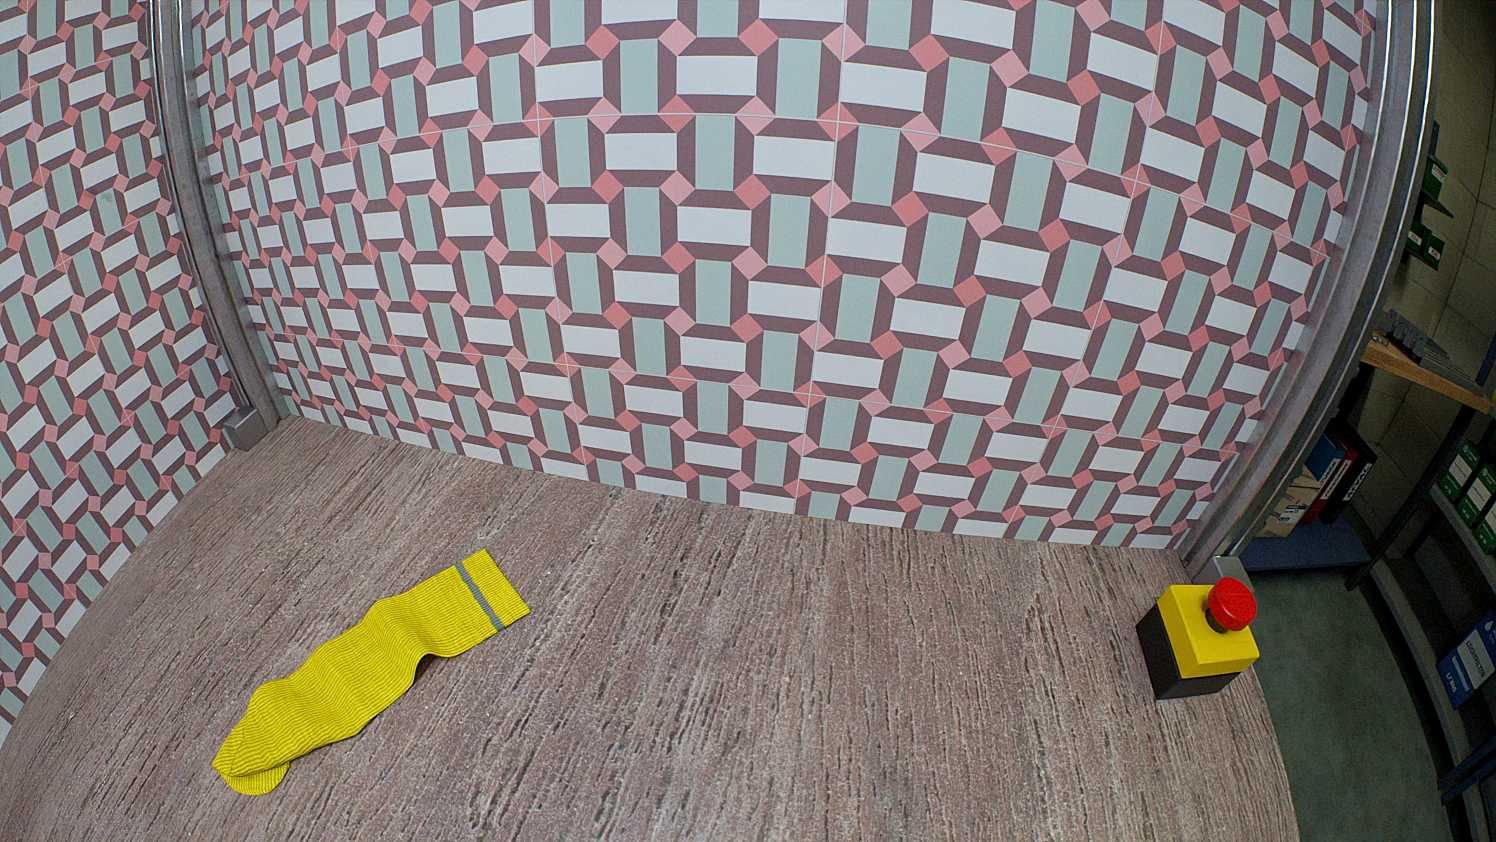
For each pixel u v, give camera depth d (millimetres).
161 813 125
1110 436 323
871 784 240
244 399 444
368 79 265
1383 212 144
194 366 373
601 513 411
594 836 211
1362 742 549
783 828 221
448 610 318
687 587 356
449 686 274
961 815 219
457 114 276
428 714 255
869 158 259
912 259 286
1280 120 173
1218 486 324
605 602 342
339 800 192
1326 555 967
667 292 327
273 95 273
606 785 236
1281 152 183
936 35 213
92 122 175
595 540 387
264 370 449
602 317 346
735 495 417
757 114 256
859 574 368
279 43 246
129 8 157
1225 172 205
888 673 301
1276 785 171
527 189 301
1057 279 272
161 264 309
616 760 250
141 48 195
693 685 294
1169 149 211
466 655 295
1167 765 216
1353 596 963
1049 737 252
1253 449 286
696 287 322
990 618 332
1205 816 177
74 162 171
